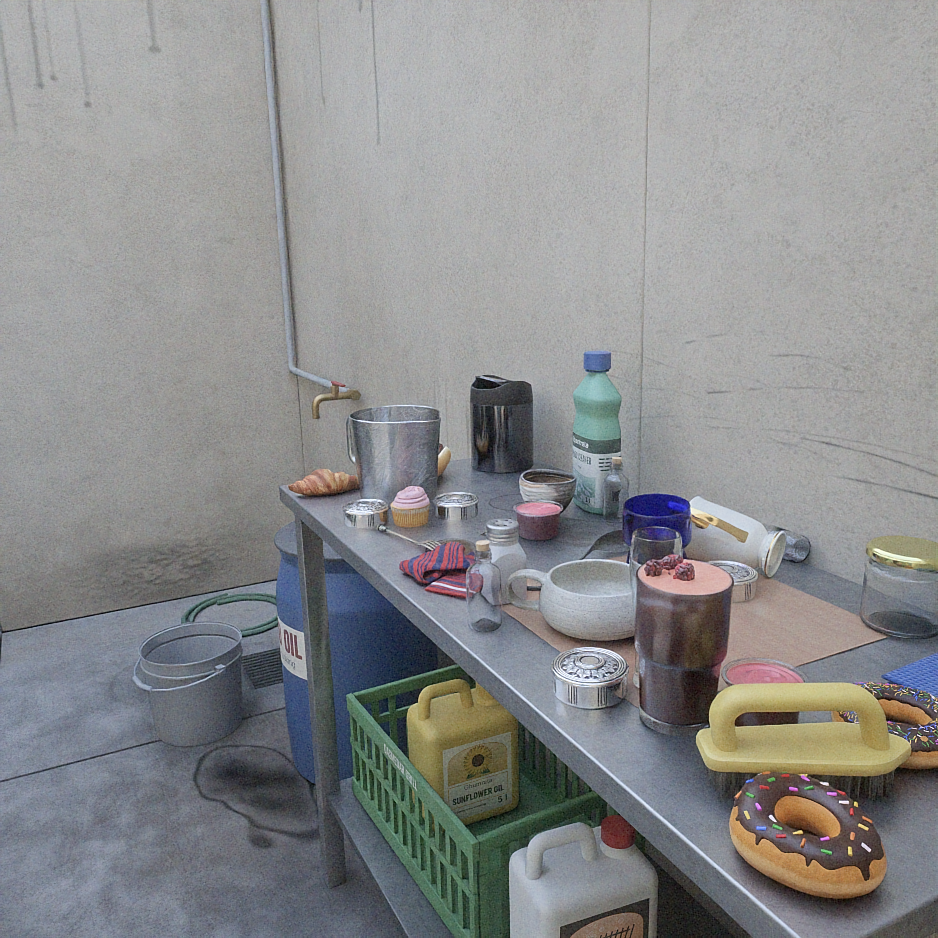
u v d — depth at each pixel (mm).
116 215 2917
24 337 2868
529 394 1637
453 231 1971
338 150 2578
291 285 3227
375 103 2278
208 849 1893
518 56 1631
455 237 1966
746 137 1157
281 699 2522
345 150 2525
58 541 3048
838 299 1060
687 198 1274
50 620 3091
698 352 1297
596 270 1500
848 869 549
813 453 1127
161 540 3210
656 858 1575
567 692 806
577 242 1539
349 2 2346
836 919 545
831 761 649
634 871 1180
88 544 3096
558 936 1136
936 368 957
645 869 1184
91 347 2967
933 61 914
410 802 1445
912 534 1012
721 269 1231
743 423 1233
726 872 588
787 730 692
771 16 1094
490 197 1797
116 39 2810
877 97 977
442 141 1960
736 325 1219
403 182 2184
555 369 1661
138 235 2960
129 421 3072
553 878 1169
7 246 2793
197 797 2076
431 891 1403
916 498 1001
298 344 3248
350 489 1549
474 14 1756
